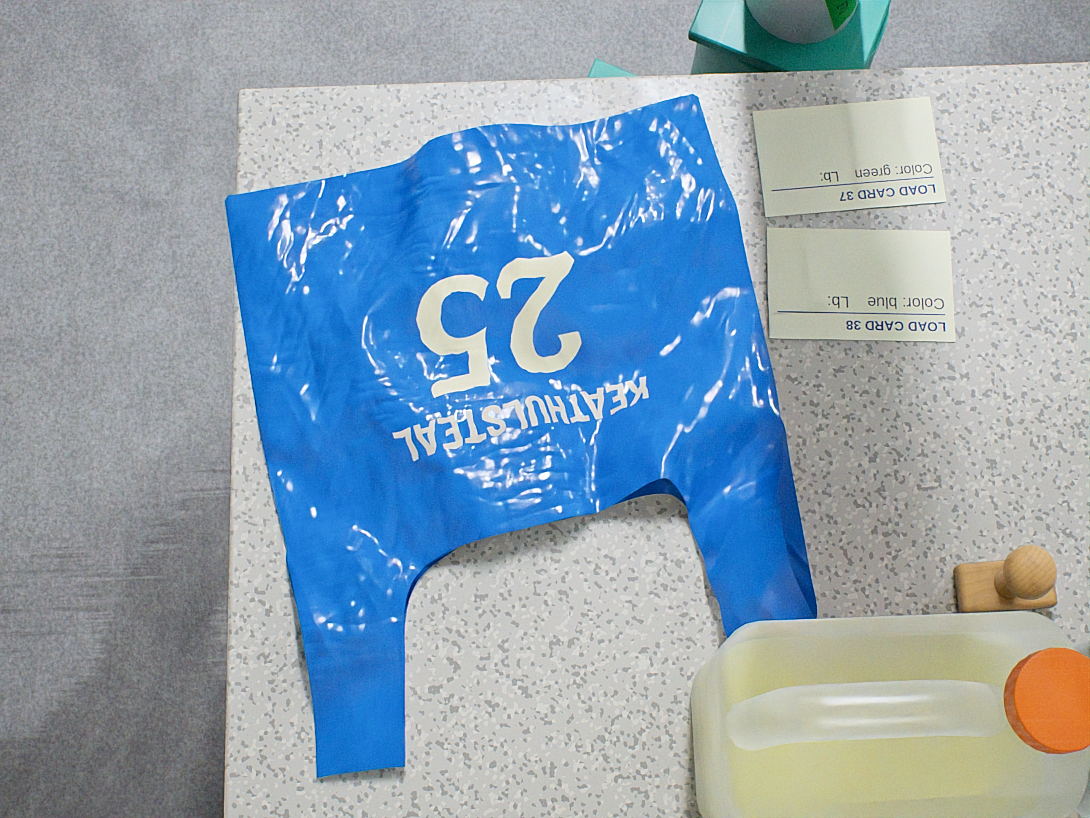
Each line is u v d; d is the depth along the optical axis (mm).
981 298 1032
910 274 1035
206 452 1885
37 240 1955
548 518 968
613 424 998
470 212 1017
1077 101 1069
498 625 974
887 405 1013
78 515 1864
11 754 1792
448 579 981
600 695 963
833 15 1151
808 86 1071
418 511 980
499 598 978
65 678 1814
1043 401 1014
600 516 992
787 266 1036
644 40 2032
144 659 1821
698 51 1284
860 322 1026
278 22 2035
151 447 1886
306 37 2030
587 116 1064
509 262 1005
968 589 964
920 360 1021
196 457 1884
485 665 967
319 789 947
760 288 1033
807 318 1026
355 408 988
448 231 1011
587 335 1007
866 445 1005
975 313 1029
